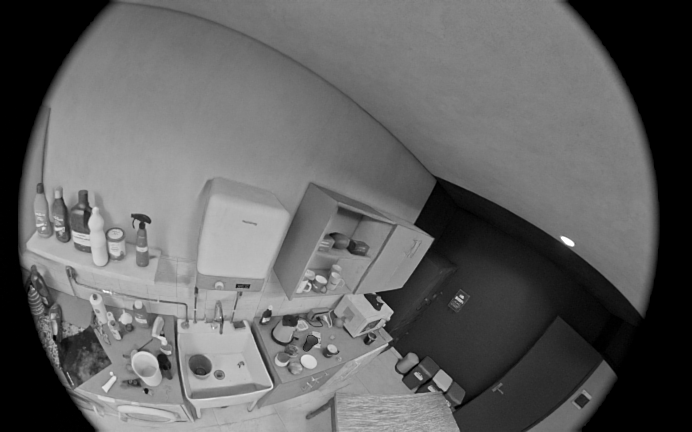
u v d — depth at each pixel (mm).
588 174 229
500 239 1972
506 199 986
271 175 924
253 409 1115
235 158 781
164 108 481
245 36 497
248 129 748
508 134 441
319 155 1015
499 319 1729
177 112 527
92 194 383
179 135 580
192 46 402
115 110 327
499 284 1862
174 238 758
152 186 595
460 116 550
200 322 1025
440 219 2339
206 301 1023
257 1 276
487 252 2079
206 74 513
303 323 1490
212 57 483
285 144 883
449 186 1739
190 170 681
